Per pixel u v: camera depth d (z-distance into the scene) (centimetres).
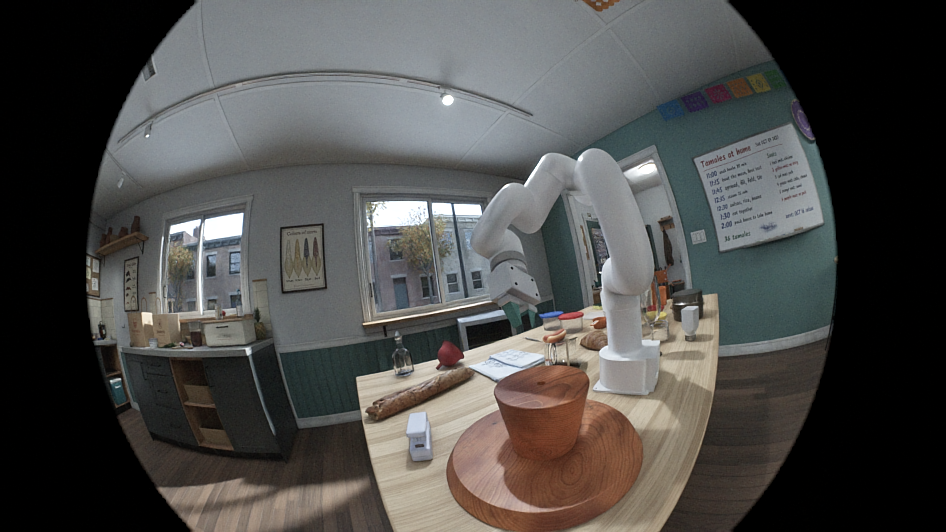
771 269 62.6
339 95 120.6
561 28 81.9
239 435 78.6
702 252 135.2
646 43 70.8
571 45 95.4
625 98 141.4
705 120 98.1
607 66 108.2
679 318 57.8
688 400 21.7
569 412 20.7
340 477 92.5
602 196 31.6
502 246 45.9
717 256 120.2
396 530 13.3
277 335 157.3
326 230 193.9
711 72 58.6
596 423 25.8
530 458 22.4
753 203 74.8
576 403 21.0
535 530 11.8
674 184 152.1
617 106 155.5
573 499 13.5
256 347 115.2
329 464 104.0
